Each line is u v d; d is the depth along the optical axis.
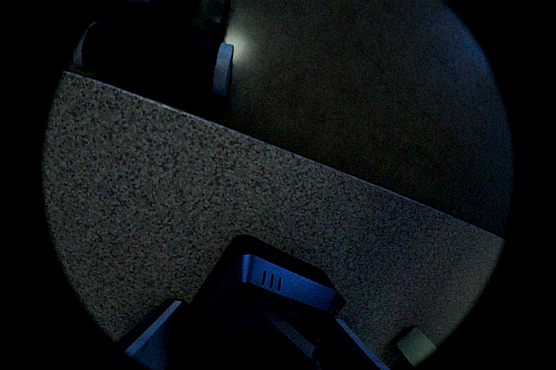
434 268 0.129
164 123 0.075
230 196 0.087
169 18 0.649
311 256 0.102
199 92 0.879
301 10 0.896
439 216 0.118
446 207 1.374
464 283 0.146
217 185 0.085
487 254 0.147
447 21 1.078
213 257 0.091
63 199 0.071
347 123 1.064
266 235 0.094
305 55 0.945
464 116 1.248
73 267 0.077
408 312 0.133
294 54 0.934
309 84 0.978
